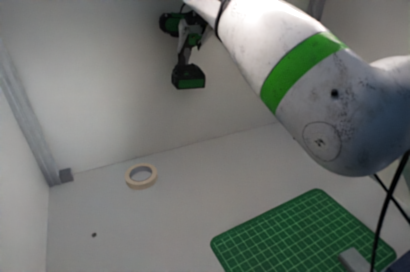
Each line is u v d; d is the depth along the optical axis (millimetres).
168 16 763
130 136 1018
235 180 983
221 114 1140
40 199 818
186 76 869
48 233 800
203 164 1054
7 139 681
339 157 294
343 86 290
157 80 940
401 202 903
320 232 805
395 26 794
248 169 1032
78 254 747
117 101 922
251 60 353
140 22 817
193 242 779
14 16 689
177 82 862
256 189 948
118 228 816
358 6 884
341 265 722
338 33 978
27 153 808
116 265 722
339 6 949
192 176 999
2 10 673
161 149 1111
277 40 328
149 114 1000
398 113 280
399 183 899
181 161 1068
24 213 666
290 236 793
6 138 676
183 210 872
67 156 957
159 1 807
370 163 286
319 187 957
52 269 712
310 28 325
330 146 297
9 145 683
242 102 1152
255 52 346
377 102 279
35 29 721
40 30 727
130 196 919
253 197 918
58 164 960
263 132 1234
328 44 314
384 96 283
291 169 1033
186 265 723
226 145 1154
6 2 668
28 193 730
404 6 760
